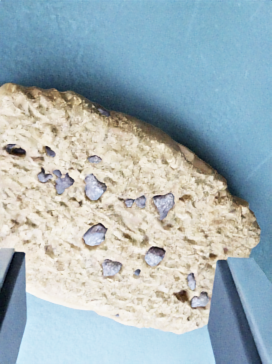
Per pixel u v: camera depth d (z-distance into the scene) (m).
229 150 0.143
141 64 0.130
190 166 0.126
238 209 0.133
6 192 0.113
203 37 0.133
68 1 0.121
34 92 0.113
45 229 0.117
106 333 0.143
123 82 0.129
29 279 0.119
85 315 0.140
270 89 0.143
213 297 0.099
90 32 0.124
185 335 0.151
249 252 0.137
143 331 0.147
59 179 0.115
